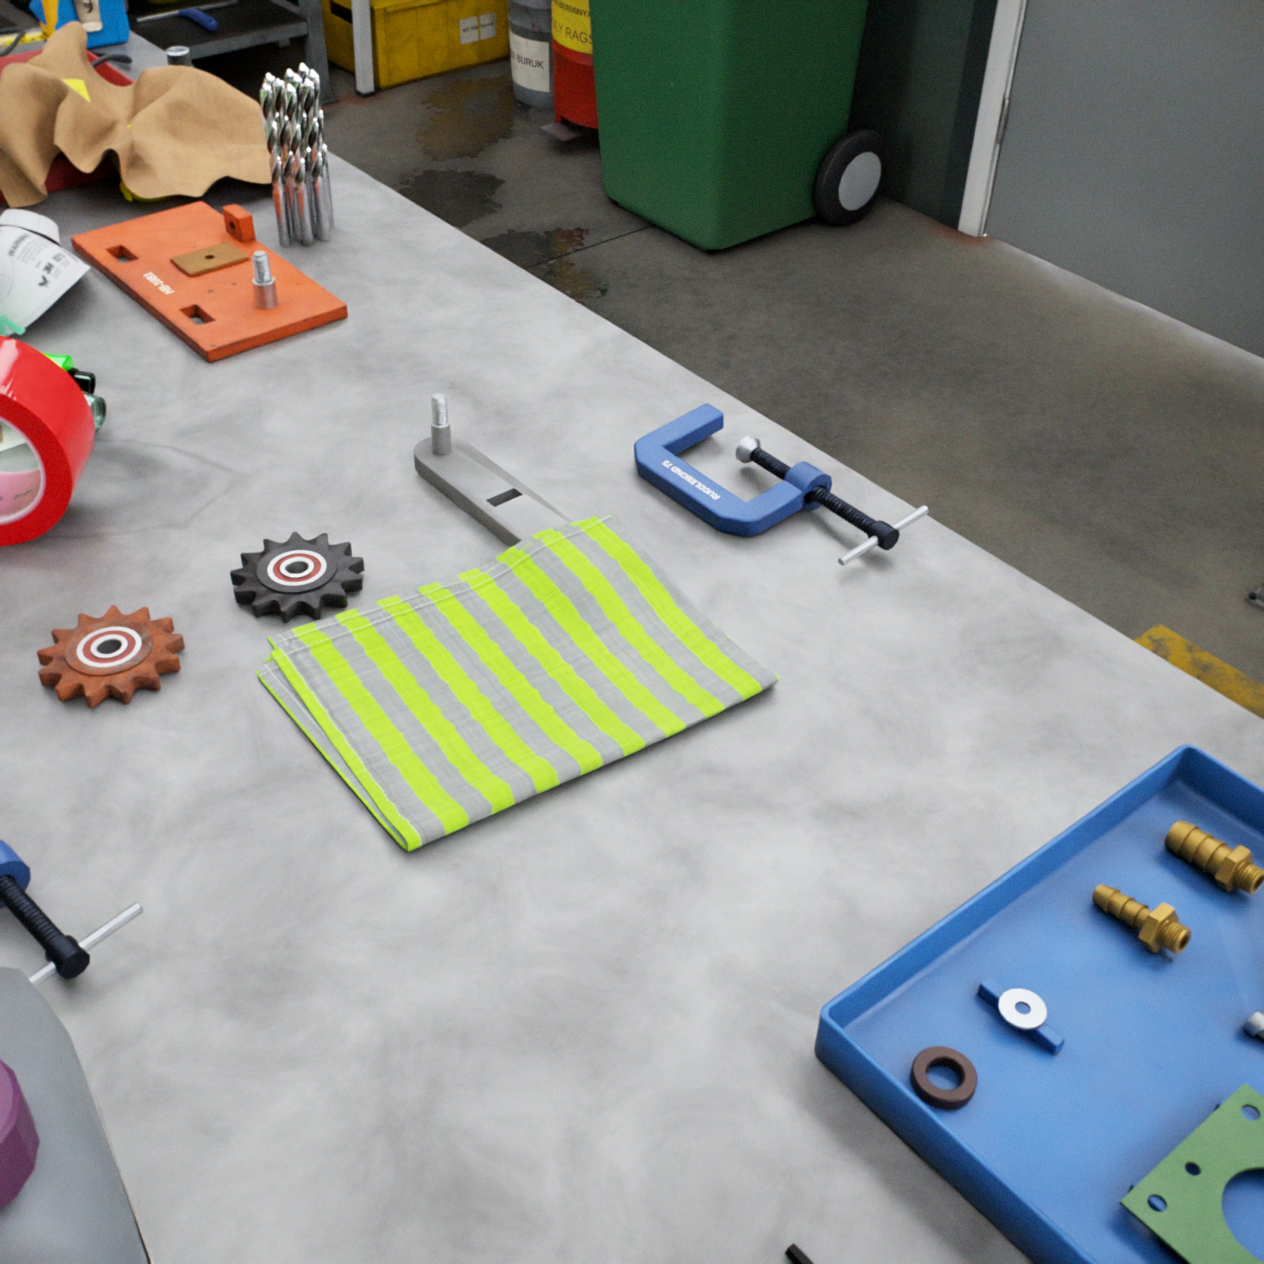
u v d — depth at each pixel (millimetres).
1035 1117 588
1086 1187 566
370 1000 629
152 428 964
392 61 3733
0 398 803
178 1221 552
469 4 3790
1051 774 740
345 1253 544
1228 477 2497
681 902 673
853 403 2654
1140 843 700
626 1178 569
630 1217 557
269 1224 552
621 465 942
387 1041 614
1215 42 2621
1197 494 2456
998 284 3018
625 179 3169
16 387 811
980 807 721
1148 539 2357
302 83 1132
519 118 3642
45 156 1192
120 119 1289
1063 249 3040
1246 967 646
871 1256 547
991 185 3114
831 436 2570
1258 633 2184
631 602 820
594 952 650
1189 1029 621
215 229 1166
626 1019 624
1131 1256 545
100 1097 591
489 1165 572
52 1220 347
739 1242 550
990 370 2753
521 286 1125
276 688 773
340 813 710
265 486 917
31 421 812
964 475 2486
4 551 861
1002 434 2585
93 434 873
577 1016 625
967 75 3031
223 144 1281
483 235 3143
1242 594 2254
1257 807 700
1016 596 848
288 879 678
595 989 635
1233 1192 565
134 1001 626
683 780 731
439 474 909
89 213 1207
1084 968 644
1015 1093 596
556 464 942
